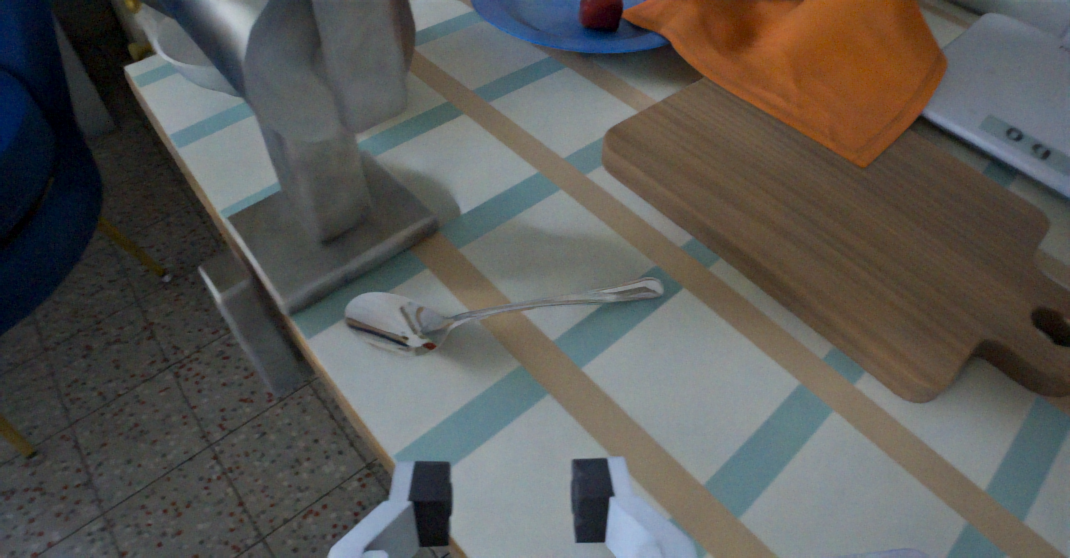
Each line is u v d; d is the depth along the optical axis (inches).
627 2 17.57
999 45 16.82
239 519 35.68
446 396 9.56
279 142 9.03
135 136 58.92
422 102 14.45
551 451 9.05
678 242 11.86
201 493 36.52
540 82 15.16
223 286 10.16
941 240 11.38
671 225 12.15
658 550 5.32
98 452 37.69
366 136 13.57
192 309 45.57
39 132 32.48
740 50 16.05
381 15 6.08
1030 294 10.57
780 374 10.03
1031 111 14.55
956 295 10.48
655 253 11.65
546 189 12.66
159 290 46.58
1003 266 11.00
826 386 9.90
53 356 42.13
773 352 10.31
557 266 11.35
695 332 10.52
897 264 10.91
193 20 7.30
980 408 9.68
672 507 8.55
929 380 9.31
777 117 13.59
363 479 37.90
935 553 8.12
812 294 10.37
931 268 10.88
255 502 36.44
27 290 30.71
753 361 10.18
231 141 13.35
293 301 10.12
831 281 10.57
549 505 8.52
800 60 14.89
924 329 9.96
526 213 12.19
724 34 16.47
